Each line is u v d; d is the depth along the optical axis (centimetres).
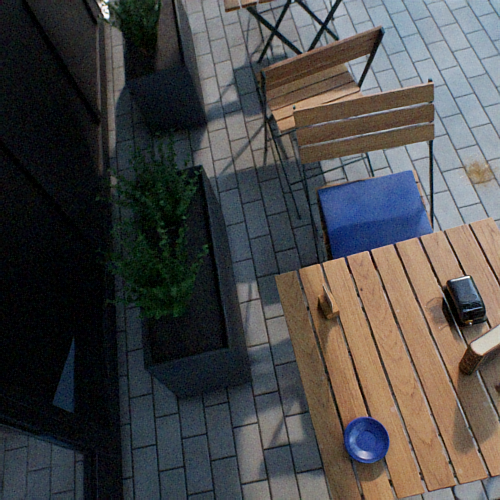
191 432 199.3
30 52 211.3
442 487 111.2
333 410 123.0
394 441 117.3
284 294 139.8
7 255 157.2
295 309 137.1
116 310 231.6
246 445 193.0
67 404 171.6
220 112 277.1
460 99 250.0
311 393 125.9
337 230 172.3
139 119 286.7
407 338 127.8
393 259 138.5
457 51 264.9
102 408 197.5
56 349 173.2
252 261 229.9
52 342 171.7
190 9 324.6
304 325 134.5
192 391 199.9
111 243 247.1
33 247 174.5
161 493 190.8
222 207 247.1
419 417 118.6
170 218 188.6
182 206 174.1
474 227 138.4
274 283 222.6
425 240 139.3
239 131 268.0
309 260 224.6
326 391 125.5
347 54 180.6
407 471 113.9
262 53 284.4
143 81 244.2
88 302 208.4
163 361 177.1
